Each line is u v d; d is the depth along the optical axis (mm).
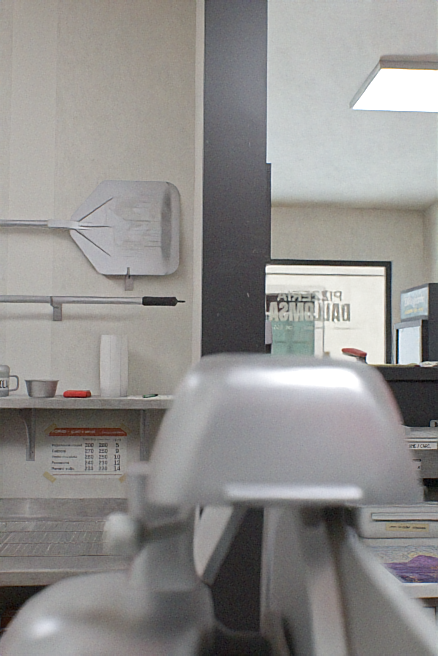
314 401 399
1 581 1787
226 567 1676
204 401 399
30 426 2413
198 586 537
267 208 1752
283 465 388
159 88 2513
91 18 2508
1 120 2473
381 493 386
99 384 2457
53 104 2487
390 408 409
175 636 473
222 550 589
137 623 473
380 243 7043
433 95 3915
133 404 2223
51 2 2501
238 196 1714
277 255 6972
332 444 392
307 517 451
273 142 4923
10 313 2447
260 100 1728
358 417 397
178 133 2511
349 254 7018
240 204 1714
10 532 2088
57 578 1796
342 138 4819
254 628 1674
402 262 7049
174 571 528
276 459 388
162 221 2477
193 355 2334
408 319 5514
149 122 2506
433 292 5098
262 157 1722
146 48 2516
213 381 404
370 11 3063
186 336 2483
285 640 508
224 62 1726
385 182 5996
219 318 1699
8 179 2466
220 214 1710
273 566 630
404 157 5254
